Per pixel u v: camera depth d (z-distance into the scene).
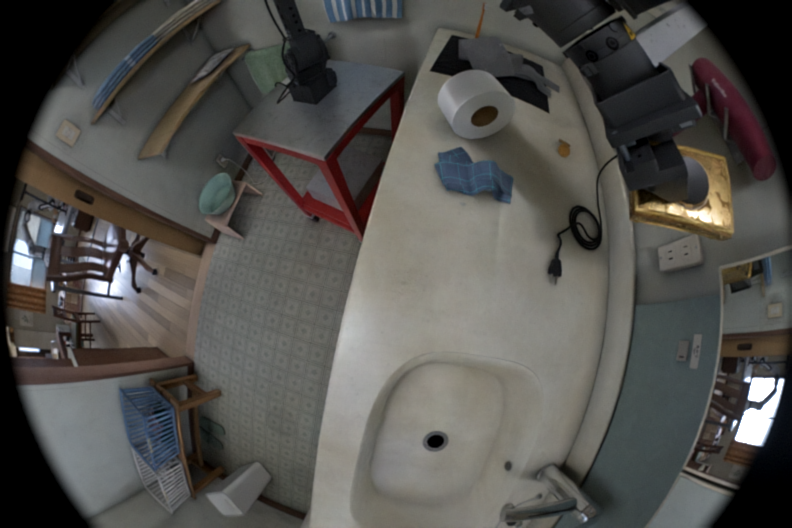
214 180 0.951
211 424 0.988
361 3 0.395
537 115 0.431
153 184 0.600
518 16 0.067
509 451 0.365
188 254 1.181
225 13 0.315
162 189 0.667
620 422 0.224
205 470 0.809
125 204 0.496
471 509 0.343
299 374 1.077
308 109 0.467
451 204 0.385
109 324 1.075
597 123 0.380
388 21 0.518
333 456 0.317
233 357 1.082
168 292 1.138
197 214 0.968
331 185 0.575
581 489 0.198
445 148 0.405
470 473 0.420
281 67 0.683
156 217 0.676
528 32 0.417
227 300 1.134
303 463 0.986
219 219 0.992
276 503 0.902
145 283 1.148
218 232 1.183
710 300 0.109
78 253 0.475
